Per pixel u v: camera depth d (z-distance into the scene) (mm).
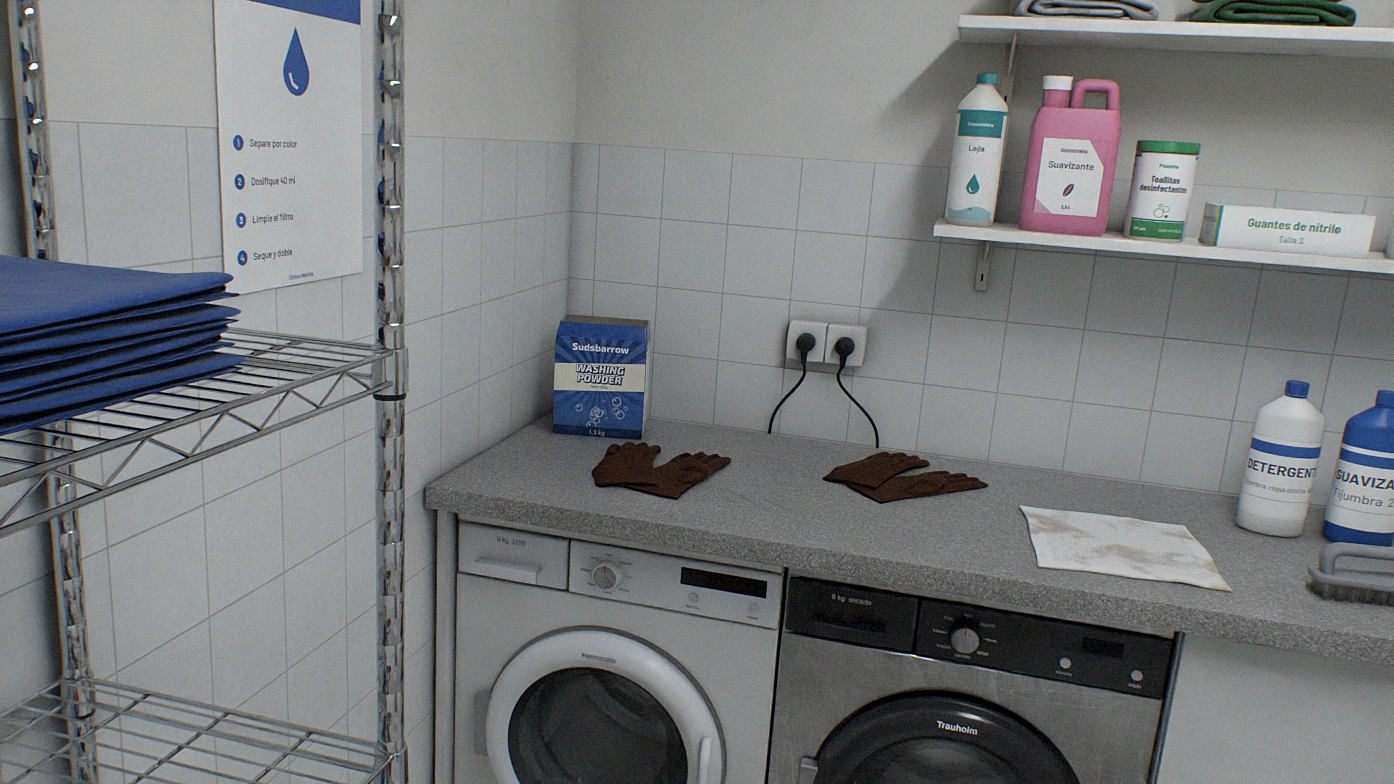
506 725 1893
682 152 2236
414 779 1916
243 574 1361
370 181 1536
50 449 582
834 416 2268
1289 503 1801
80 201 1039
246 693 1397
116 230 1088
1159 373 2073
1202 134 1965
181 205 1173
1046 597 1553
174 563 1233
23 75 931
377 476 921
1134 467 2124
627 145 2265
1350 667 1497
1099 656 1616
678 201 2261
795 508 1807
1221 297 2015
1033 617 1634
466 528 1872
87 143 1039
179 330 715
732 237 2245
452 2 1705
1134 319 2065
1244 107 1937
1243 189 1966
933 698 1690
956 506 1872
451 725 1975
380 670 962
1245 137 1947
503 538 1856
